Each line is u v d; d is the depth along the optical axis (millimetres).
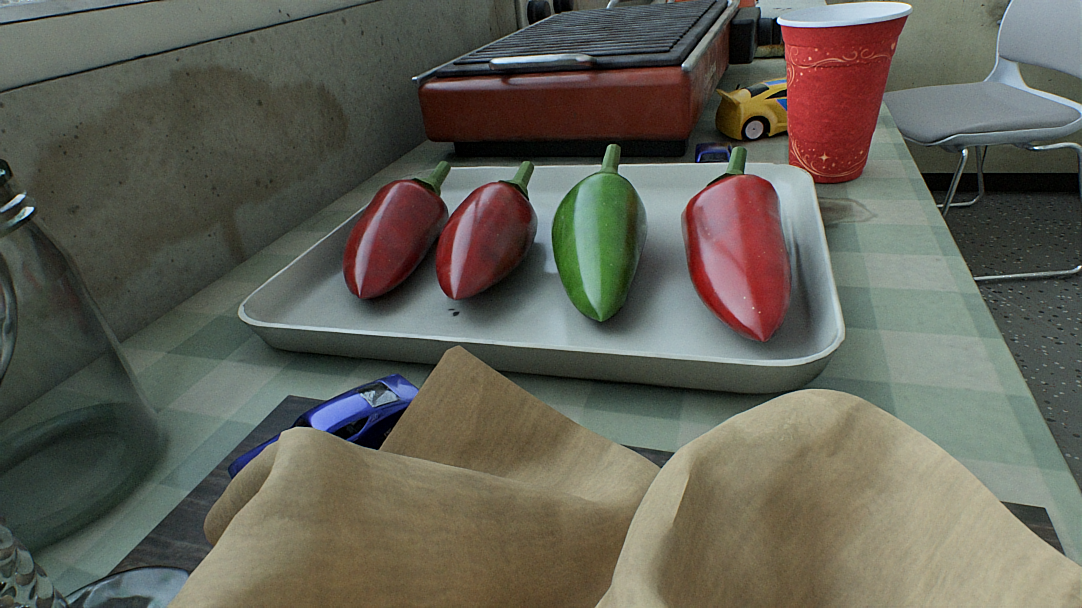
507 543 164
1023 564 102
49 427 302
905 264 338
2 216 315
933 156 2323
